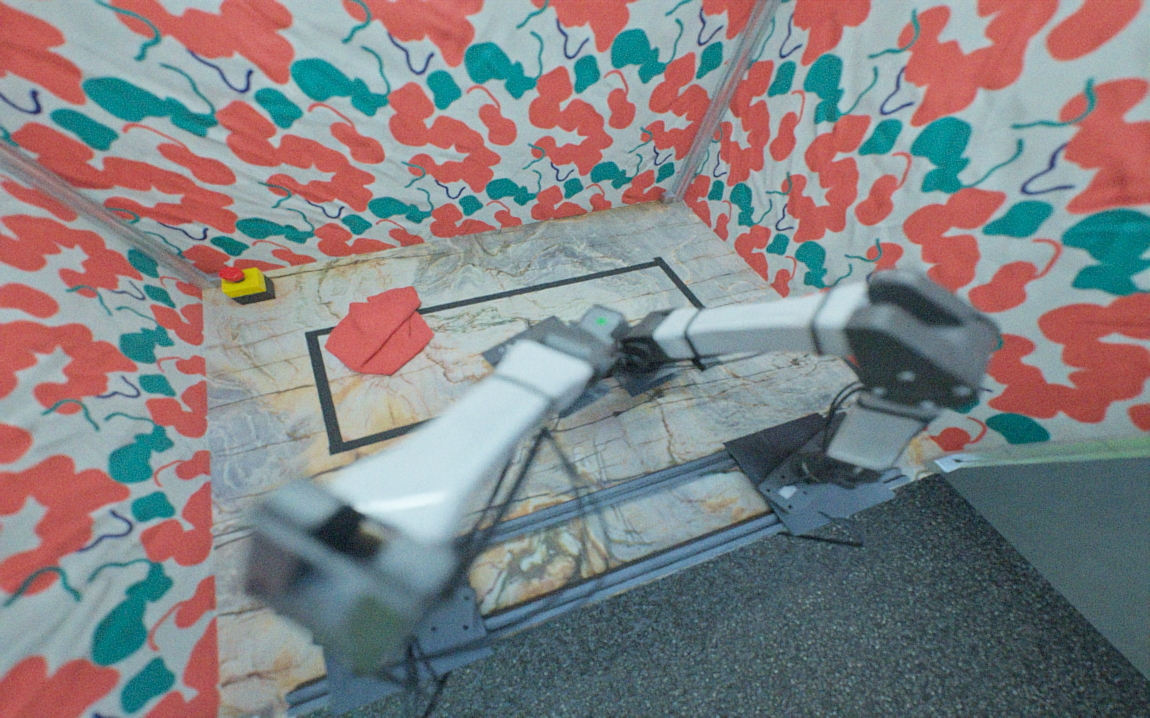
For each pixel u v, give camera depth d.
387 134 0.608
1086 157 0.386
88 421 0.445
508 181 0.770
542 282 0.809
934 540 1.325
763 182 0.733
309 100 0.531
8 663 0.304
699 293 0.806
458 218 0.824
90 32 0.410
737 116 0.724
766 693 1.096
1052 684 1.126
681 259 0.858
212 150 0.554
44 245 0.490
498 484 0.359
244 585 0.180
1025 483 1.212
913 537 1.328
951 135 0.468
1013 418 0.532
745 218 0.808
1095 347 0.434
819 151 0.616
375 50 0.500
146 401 0.532
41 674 0.319
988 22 0.406
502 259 0.841
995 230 0.468
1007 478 1.252
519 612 0.478
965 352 0.258
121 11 0.403
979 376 0.251
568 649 1.135
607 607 1.193
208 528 0.536
